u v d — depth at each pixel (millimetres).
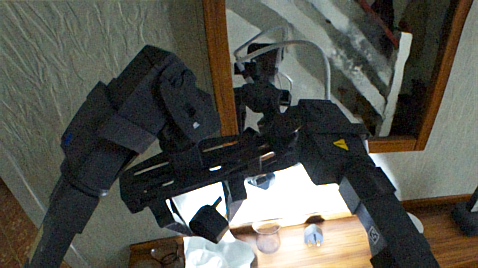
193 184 252
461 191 789
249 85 365
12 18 251
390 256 235
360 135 285
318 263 670
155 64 146
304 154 278
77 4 252
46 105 341
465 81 477
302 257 681
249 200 658
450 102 522
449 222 757
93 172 176
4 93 300
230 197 303
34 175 438
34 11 250
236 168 264
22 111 329
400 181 707
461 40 394
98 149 166
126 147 174
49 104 342
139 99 157
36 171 434
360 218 265
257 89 360
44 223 188
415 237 242
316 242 704
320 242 704
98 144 164
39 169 433
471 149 649
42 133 378
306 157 276
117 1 261
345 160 259
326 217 747
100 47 305
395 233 243
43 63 289
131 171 259
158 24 309
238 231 718
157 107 172
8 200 2329
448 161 675
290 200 686
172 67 154
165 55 148
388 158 635
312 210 732
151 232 666
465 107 536
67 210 171
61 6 251
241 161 266
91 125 160
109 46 310
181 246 706
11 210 2204
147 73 147
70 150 166
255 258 680
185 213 644
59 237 180
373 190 254
